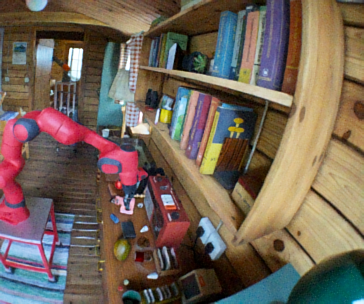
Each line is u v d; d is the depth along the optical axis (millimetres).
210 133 500
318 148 260
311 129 233
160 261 632
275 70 286
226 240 579
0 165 780
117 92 1527
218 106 472
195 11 577
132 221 890
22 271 990
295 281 212
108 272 594
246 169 547
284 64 286
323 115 232
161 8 1029
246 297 221
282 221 321
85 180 2331
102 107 2630
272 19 268
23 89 3140
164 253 659
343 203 192
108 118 2699
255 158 520
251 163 535
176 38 958
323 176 273
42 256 853
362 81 161
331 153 259
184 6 683
